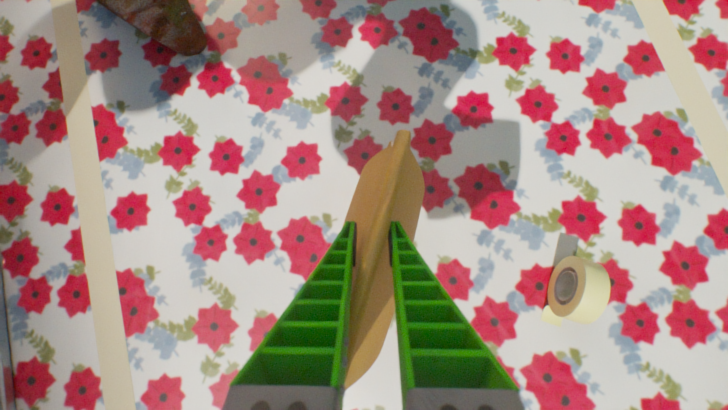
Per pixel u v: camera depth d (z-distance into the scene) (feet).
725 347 0.962
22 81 1.212
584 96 1.100
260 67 1.174
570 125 1.087
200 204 1.106
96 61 1.210
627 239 1.022
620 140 1.071
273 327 0.305
